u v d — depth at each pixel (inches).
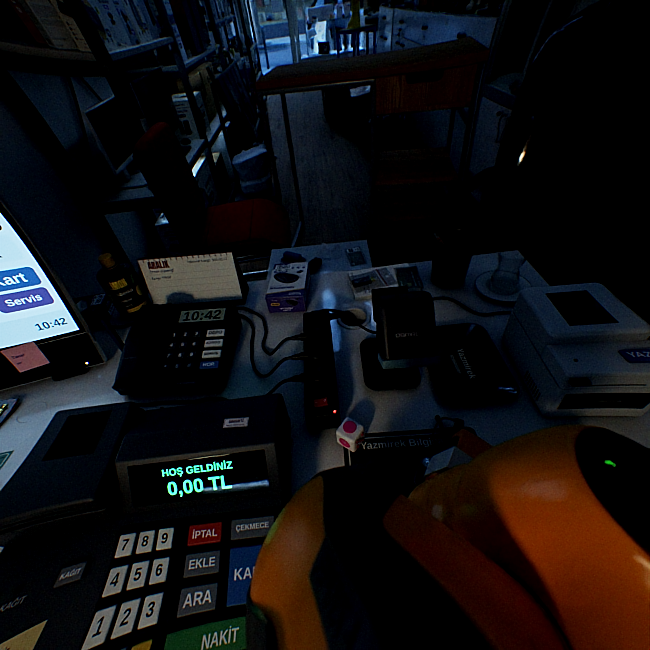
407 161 83.14
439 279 30.69
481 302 29.23
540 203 49.70
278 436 17.44
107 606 15.48
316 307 31.10
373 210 80.91
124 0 68.10
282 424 19.11
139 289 31.83
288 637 4.42
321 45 269.93
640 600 5.57
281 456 17.59
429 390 23.44
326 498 6.23
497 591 6.11
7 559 17.03
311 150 157.01
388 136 147.72
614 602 5.71
